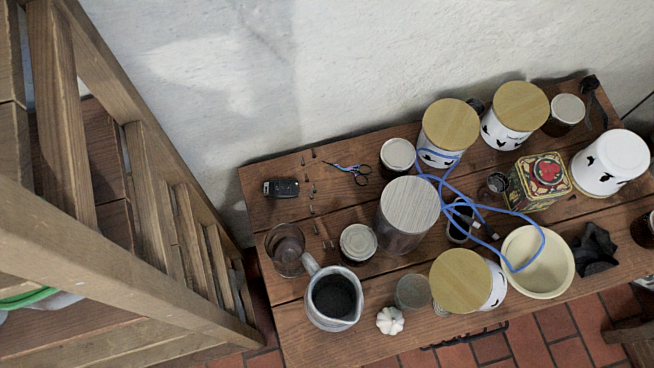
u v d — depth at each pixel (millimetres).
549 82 1276
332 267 896
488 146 1174
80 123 520
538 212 1118
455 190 1114
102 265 454
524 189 1021
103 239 474
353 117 1140
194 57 787
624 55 1255
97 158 747
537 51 1101
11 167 439
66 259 389
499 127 1092
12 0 519
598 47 1170
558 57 1158
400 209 923
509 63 1115
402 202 928
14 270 374
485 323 1033
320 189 1134
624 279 1066
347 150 1169
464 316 1038
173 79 823
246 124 1029
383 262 1077
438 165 1134
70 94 514
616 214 1117
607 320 1813
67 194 456
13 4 519
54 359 910
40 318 665
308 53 864
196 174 1179
